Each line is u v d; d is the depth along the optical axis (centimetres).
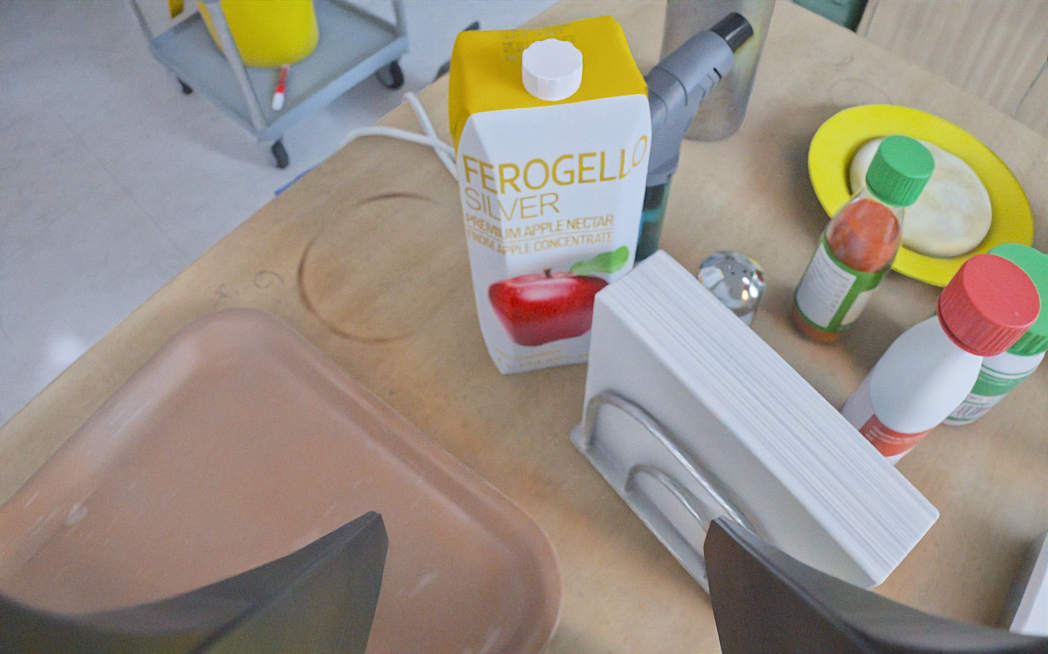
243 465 36.8
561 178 25.8
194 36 159.9
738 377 24.7
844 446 23.1
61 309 135.1
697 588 32.9
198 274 44.4
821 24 56.8
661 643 31.6
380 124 51.1
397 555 34.0
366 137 50.4
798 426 23.6
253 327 39.8
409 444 35.5
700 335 25.7
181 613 7.6
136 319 42.7
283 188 88.5
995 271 22.9
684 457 26.8
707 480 26.3
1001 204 43.1
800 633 9.0
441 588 33.1
